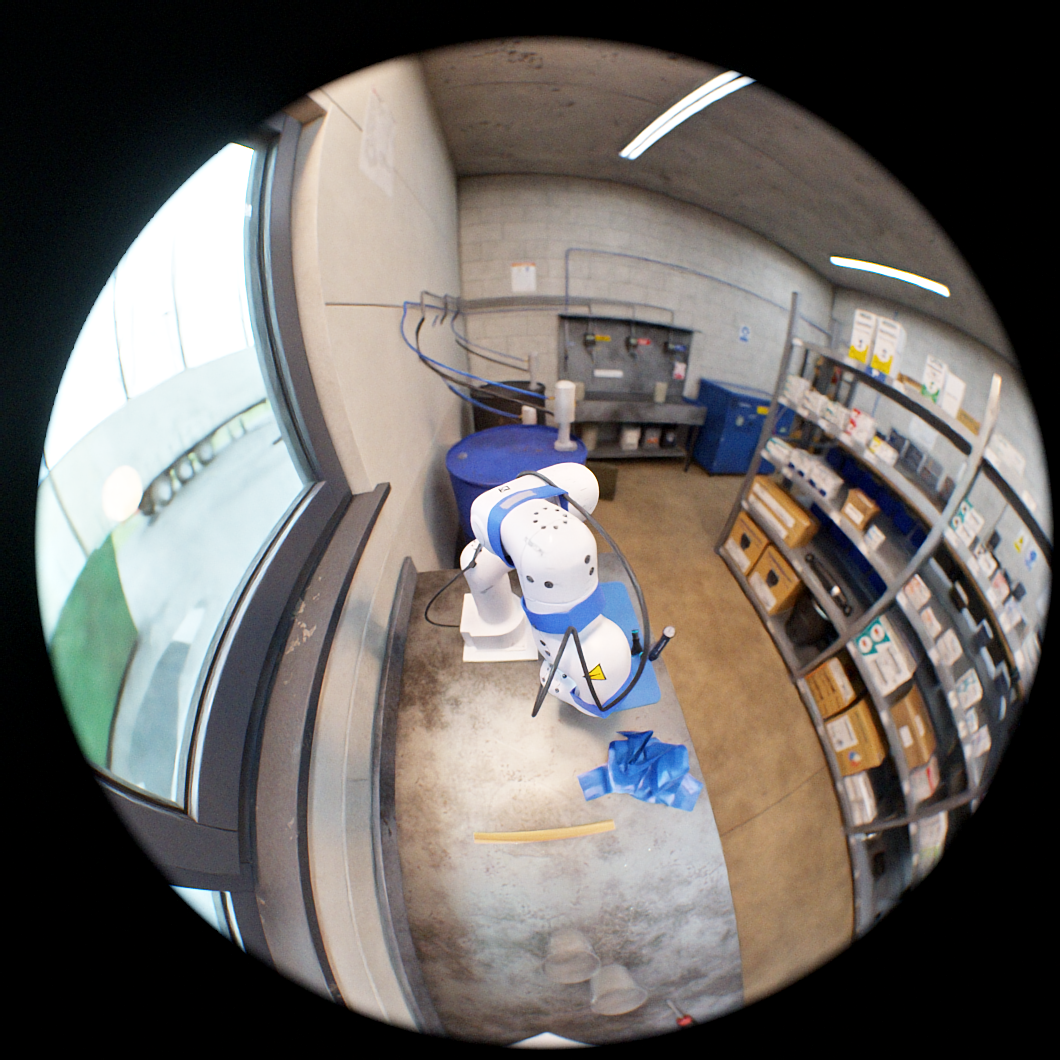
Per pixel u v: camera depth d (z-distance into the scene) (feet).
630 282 6.522
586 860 0.992
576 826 1.167
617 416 8.271
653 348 8.119
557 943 0.499
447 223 3.605
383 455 2.224
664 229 5.037
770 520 4.940
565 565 0.785
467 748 1.561
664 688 1.849
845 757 2.231
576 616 0.865
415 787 1.314
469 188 3.764
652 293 6.779
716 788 2.997
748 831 2.239
